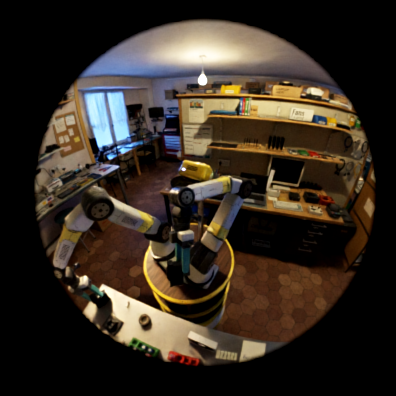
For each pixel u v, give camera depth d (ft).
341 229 5.404
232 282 5.412
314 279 5.295
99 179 6.305
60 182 5.588
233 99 5.500
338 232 5.511
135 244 6.845
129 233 7.409
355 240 5.197
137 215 2.162
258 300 4.823
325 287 4.949
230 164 6.887
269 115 5.314
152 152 15.113
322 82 9.288
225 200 2.420
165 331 1.993
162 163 15.454
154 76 11.759
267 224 6.880
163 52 5.559
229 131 6.161
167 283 2.596
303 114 4.744
